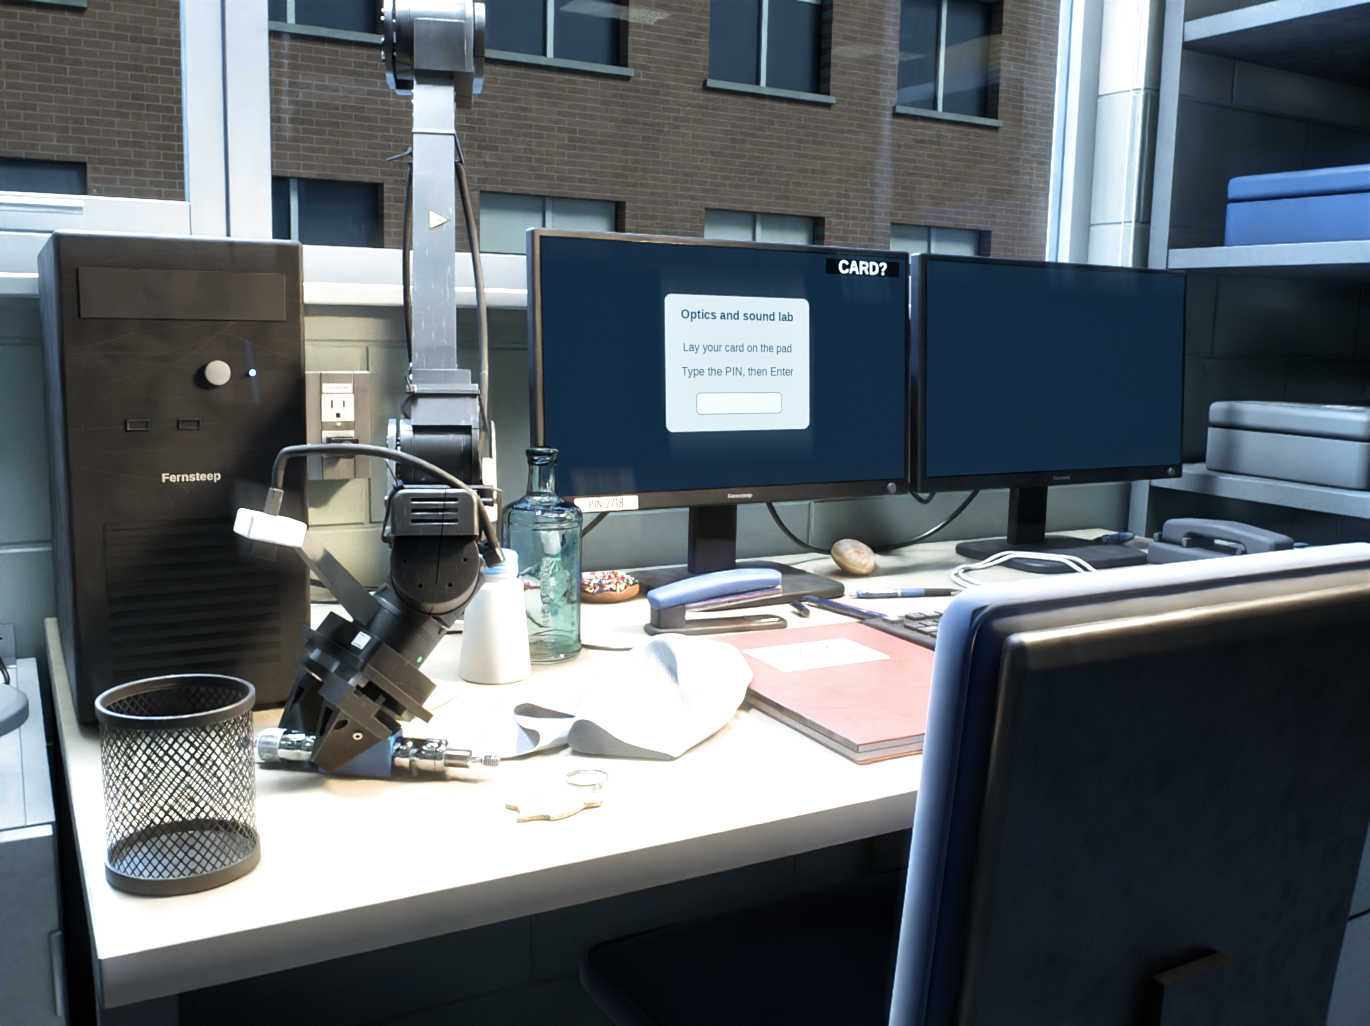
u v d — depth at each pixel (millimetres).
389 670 807
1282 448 1776
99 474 858
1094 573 756
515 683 1033
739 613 1306
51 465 1073
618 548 1530
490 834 726
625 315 1310
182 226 1319
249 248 886
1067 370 1639
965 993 726
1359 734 867
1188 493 2048
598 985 1112
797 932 1171
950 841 725
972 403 1560
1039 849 720
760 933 1162
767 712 964
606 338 1301
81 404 846
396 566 780
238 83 1320
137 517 875
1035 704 688
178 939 593
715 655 986
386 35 996
